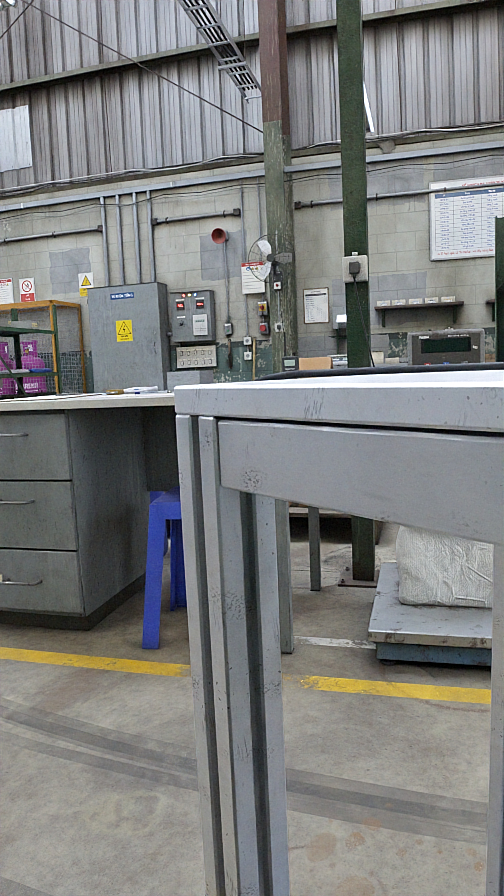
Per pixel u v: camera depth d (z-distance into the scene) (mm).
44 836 1099
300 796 1182
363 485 248
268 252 6251
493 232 6325
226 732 350
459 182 6344
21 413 1935
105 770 1286
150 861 1033
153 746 1366
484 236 6352
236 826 356
